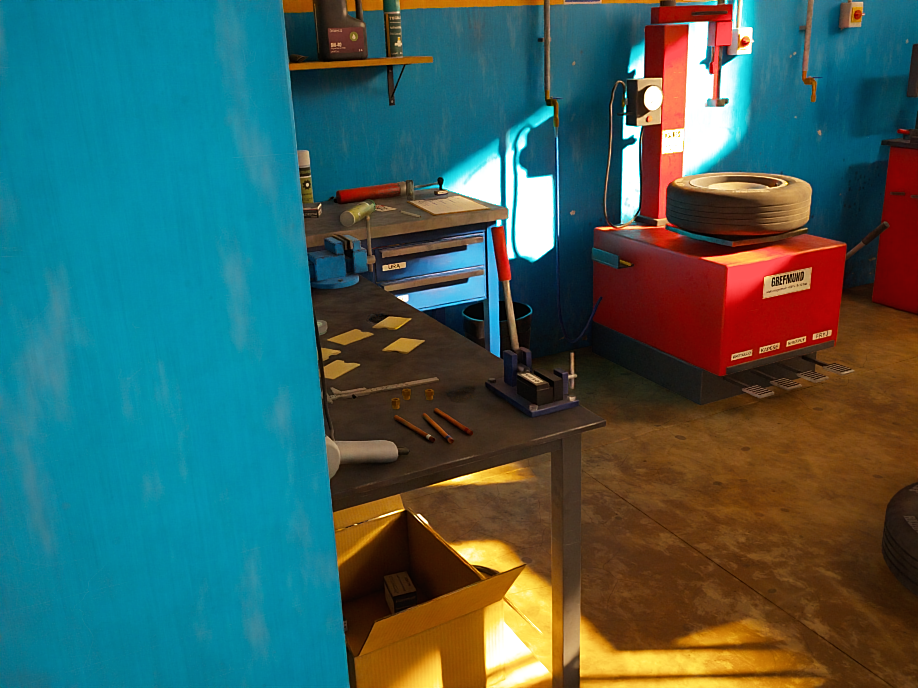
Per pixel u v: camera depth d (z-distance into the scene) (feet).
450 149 12.386
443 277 10.666
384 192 11.658
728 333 11.452
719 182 12.714
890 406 11.802
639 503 9.661
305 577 2.963
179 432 2.623
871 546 8.704
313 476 2.870
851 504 9.468
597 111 13.319
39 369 2.395
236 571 2.838
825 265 11.934
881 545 8.525
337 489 4.365
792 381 11.747
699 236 11.947
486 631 5.687
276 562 2.896
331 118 11.490
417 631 5.344
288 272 2.640
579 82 13.037
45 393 2.419
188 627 2.815
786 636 7.483
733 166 14.848
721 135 14.544
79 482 2.529
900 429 11.135
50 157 2.264
